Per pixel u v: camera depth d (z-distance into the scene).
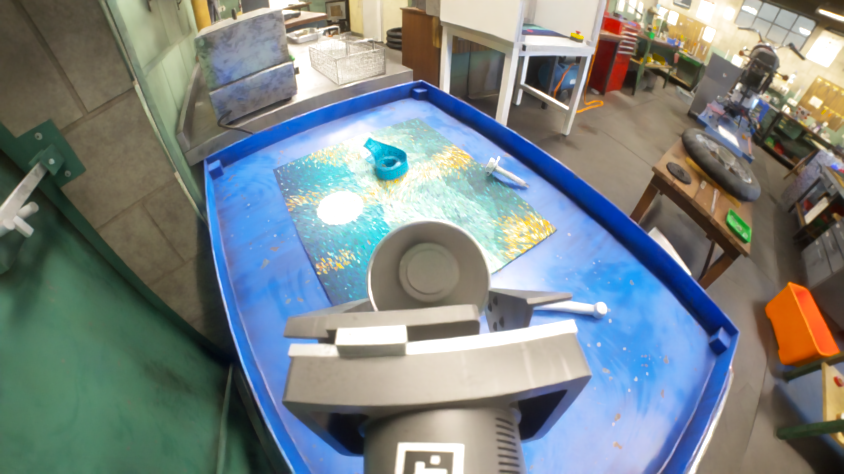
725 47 3.156
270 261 0.324
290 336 0.099
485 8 1.197
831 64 1.690
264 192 0.400
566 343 0.089
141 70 0.286
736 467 0.574
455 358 0.090
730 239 0.810
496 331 0.162
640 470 0.173
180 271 0.546
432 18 1.969
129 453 0.231
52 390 0.159
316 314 0.113
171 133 0.430
